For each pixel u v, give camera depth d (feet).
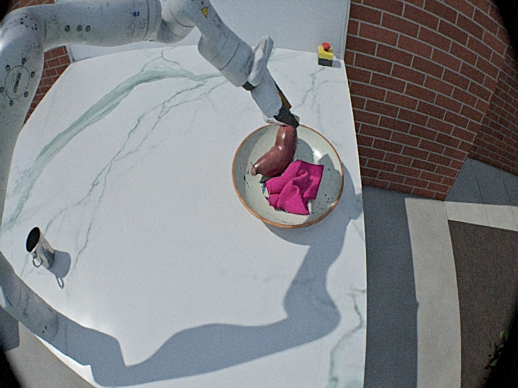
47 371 3.400
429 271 4.560
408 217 5.348
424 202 5.541
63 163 2.812
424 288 4.374
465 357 3.285
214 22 1.404
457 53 3.210
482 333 3.429
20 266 1.961
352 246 2.110
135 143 2.905
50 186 2.602
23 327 3.815
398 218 5.356
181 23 1.319
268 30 3.835
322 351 1.661
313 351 1.667
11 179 2.730
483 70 3.114
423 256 4.773
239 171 2.416
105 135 3.036
